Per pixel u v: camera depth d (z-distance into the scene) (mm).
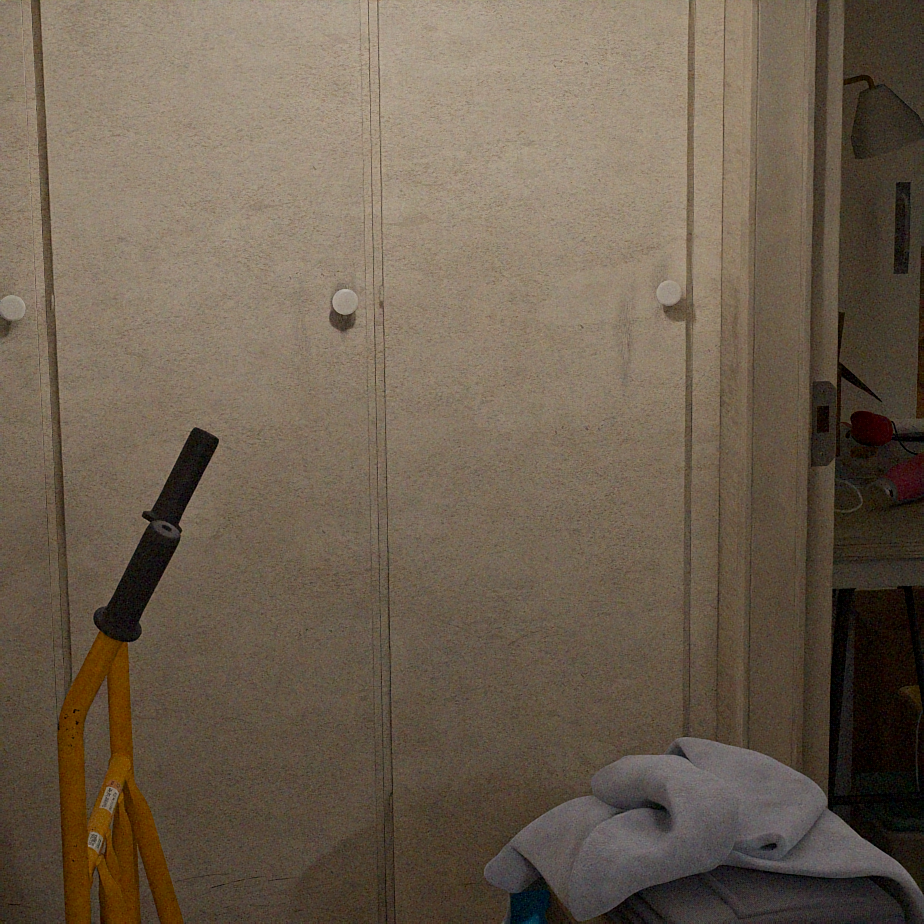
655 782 2585
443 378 3916
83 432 3870
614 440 3970
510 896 2844
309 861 4066
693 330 3967
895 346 6306
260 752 4016
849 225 6219
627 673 4058
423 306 3888
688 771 2596
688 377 3982
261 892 4068
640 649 4052
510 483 3966
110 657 2430
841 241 6225
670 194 3894
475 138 3840
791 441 3773
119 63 3754
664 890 2516
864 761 5038
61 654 3964
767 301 3721
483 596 4002
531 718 4056
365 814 4059
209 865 4048
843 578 4076
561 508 3985
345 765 4037
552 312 3913
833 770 4286
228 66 3774
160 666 3966
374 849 4074
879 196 6214
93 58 3748
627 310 3926
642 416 3967
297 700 4004
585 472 3976
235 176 3811
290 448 3913
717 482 4027
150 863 2847
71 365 3845
